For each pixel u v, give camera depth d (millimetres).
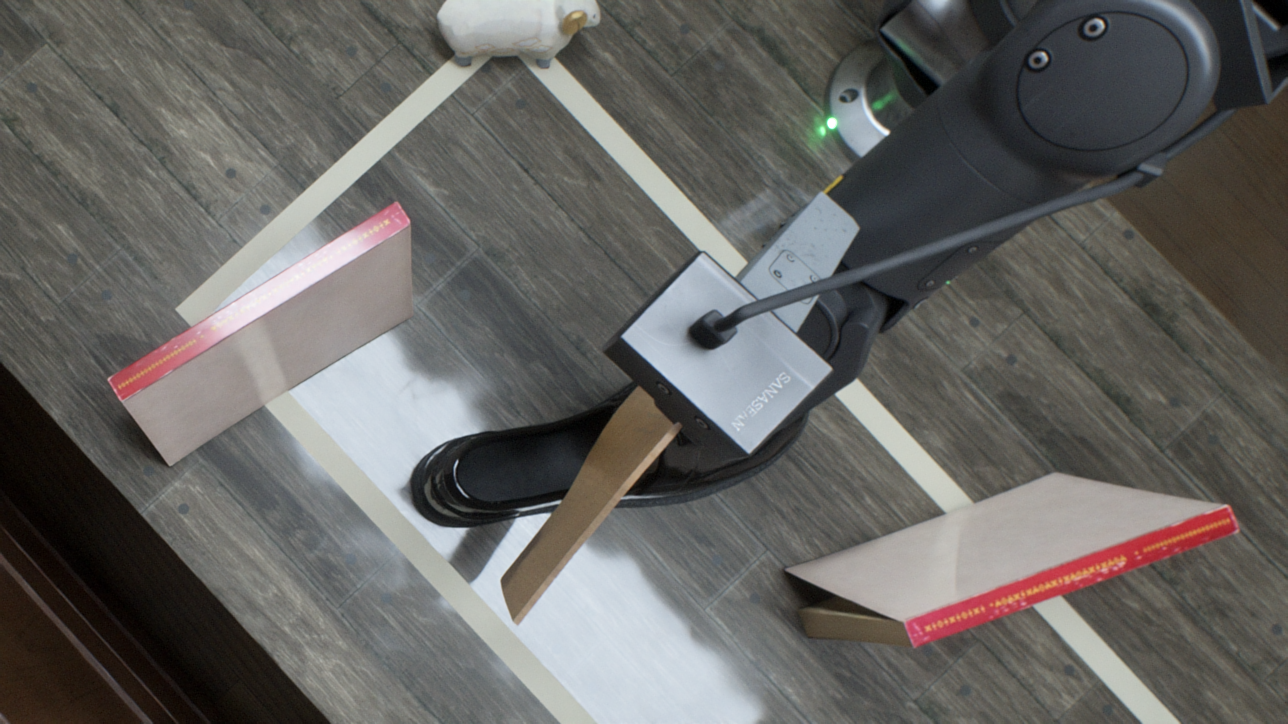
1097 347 839
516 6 795
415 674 827
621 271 846
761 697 824
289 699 1586
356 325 803
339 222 851
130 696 1129
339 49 860
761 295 417
